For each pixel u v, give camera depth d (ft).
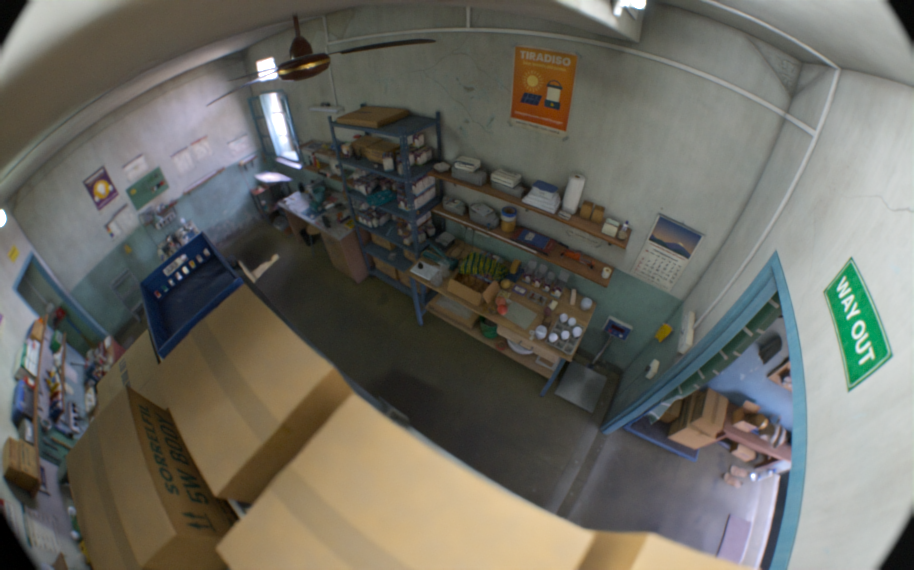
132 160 7.351
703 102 3.256
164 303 2.280
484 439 7.495
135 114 6.543
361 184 8.457
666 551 0.599
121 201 7.550
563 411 7.944
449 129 6.782
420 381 8.744
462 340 9.743
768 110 2.529
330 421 1.194
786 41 1.346
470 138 6.625
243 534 0.764
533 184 5.951
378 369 9.003
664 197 4.755
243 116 11.337
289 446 1.386
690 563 0.535
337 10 5.744
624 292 6.694
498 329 7.345
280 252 12.959
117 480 0.739
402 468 1.067
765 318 2.991
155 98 7.026
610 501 5.957
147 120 7.193
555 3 0.920
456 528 0.895
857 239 0.958
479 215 7.384
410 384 8.672
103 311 7.865
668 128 3.942
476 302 7.237
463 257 8.625
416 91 6.520
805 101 1.738
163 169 8.937
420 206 8.057
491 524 0.903
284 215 15.175
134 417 1.078
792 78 1.906
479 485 1.018
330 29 6.369
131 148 7.077
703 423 5.466
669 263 5.447
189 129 9.234
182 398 1.285
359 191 8.867
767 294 2.645
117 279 8.353
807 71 1.538
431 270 8.236
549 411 7.976
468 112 6.173
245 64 9.855
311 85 8.437
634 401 5.877
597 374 8.410
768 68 2.126
